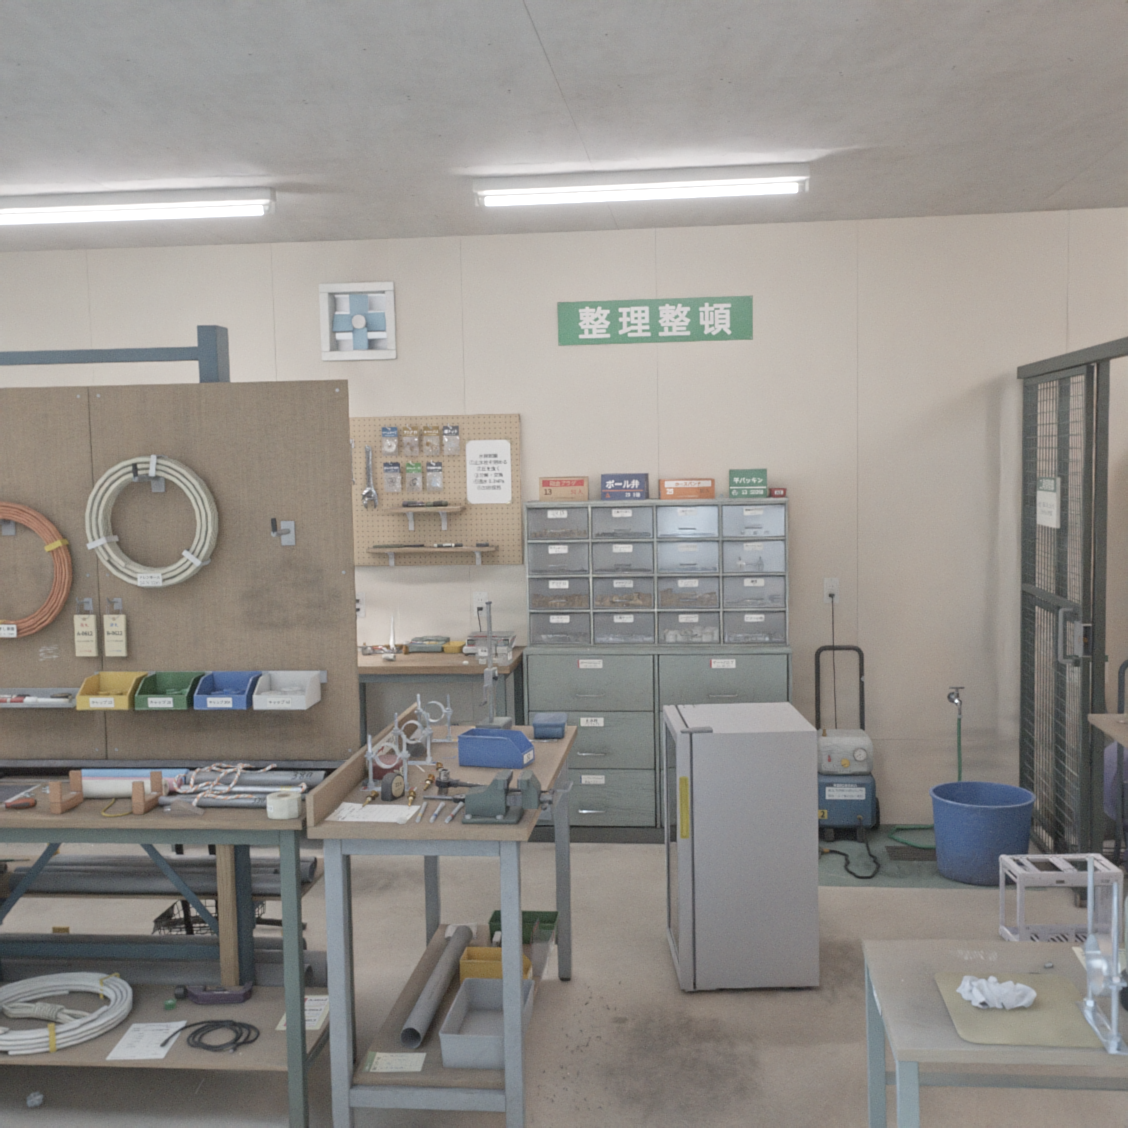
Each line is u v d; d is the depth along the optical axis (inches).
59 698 149.66
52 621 151.97
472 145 170.60
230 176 186.69
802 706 240.48
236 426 147.52
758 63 137.37
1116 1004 77.80
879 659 238.18
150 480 146.54
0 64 133.40
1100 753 193.00
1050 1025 81.01
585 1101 140.22
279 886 158.53
